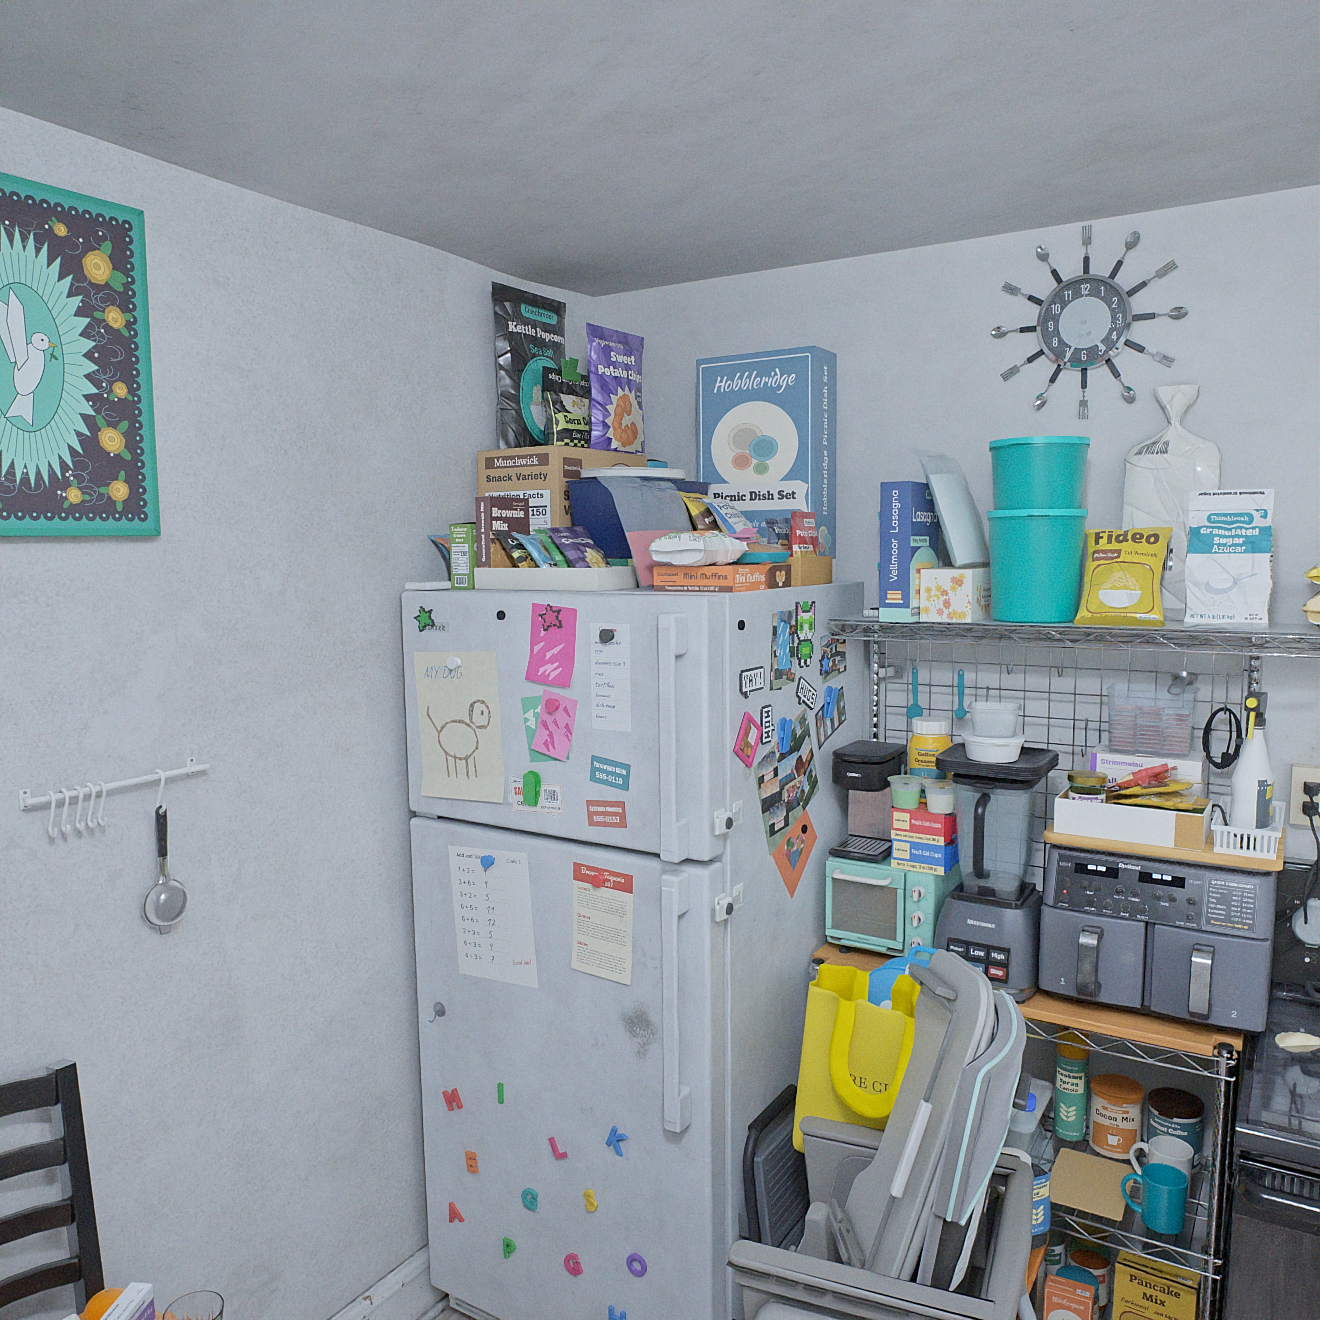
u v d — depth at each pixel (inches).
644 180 75.40
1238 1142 61.59
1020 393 89.57
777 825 83.17
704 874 74.25
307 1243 84.75
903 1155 58.87
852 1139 69.51
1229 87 60.12
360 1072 88.89
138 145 67.32
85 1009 68.28
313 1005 84.33
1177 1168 77.22
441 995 89.54
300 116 63.20
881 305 95.27
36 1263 66.06
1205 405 82.17
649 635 74.68
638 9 50.75
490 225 85.60
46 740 65.43
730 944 77.48
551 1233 85.46
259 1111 80.28
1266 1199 59.06
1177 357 82.89
